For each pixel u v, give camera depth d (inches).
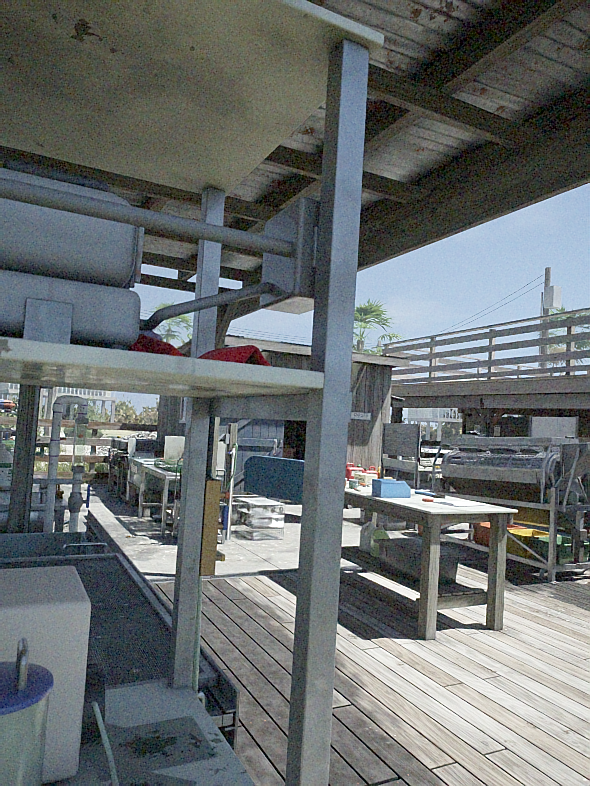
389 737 101.37
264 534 266.29
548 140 82.80
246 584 191.82
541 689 124.73
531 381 392.89
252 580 197.14
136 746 27.97
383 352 550.95
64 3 20.59
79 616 25.00
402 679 125.49
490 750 99.16
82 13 21.05
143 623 52.59
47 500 108.32
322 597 20.58
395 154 111.39
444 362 589.45
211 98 26.09
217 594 178.80
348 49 21.52
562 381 370.96
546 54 79.55
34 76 25.22
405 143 107.71
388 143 106.95
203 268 35.63
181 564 34.67
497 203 90.74
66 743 24.67
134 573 67.80
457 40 77.82
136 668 43.12
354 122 21.58
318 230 22.06
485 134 84.66
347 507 388.67
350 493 183.78
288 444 506.13
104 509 325.20
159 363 18.14
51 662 24.46
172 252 182.62
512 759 96.79
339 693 117.68
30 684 19.82
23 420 105.68
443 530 285.83
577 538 225.69
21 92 26.55
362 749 97.04
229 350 24.88
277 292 23.31
